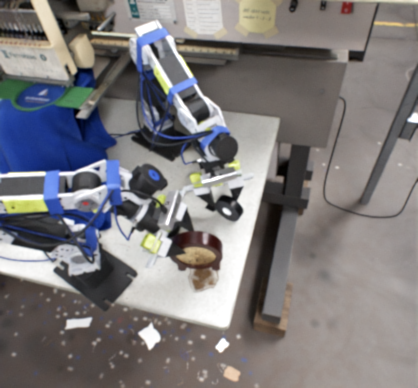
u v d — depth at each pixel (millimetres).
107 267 912
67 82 968
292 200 1698
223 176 861
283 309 1504
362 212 1905
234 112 1334
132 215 741
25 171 1058
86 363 1517
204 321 847
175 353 1518
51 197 644
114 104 1419
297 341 1514
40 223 760
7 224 661
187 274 927
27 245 733
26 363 1534
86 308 1673
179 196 756
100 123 1174
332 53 1092
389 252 1746
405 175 2045
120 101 1429
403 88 2551
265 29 915
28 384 1481
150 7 951
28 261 982
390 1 592
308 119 1274
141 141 1253
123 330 1595
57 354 1549
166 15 956
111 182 651
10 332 1625
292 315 1585
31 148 1042
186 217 834
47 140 1028
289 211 1724
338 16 844
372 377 1409
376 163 1709
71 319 1644
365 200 1916
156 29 863
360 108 2445
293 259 1758
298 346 1501
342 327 1537
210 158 900
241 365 1470
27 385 1479
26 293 1743
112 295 894
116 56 1153
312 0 831
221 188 1104
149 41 843
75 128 1061
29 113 982
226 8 900
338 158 2165
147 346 1544
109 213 1026
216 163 906
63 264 960
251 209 1045
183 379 1452
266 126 1272
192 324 1590
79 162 1087
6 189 641
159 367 1487
